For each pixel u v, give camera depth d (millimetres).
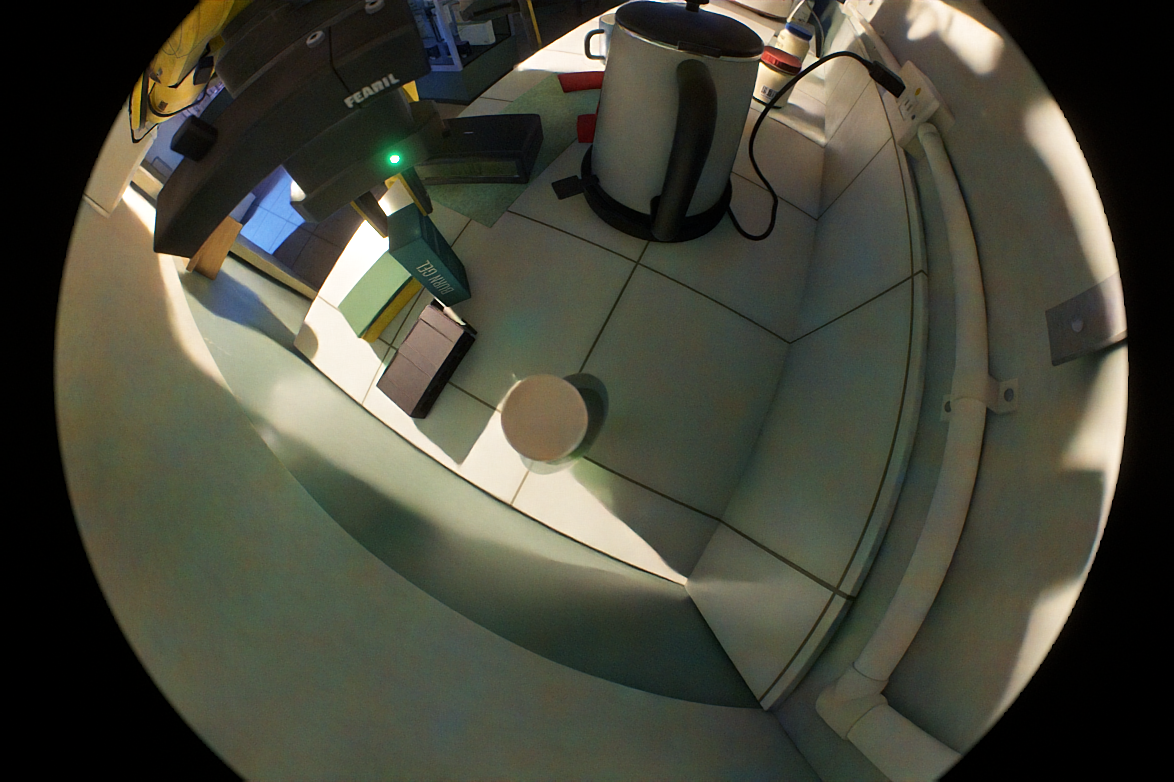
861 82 249
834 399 202
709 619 201
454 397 313
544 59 428
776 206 347
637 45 155
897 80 124
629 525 290
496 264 340
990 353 76
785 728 76
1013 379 58
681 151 169
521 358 320
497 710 68
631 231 335
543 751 55
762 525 216
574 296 332
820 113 411
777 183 365
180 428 68
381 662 64
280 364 249
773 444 265
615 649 138
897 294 159
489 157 303
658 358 319
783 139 386
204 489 62
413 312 331
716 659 151
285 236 1321
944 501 71
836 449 176
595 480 298
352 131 123
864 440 151
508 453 303
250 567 56
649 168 257
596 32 339
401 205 361
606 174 296
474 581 149
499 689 79
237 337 208
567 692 91
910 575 70
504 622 125
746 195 359
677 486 296
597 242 344
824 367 233
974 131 68
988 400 68
